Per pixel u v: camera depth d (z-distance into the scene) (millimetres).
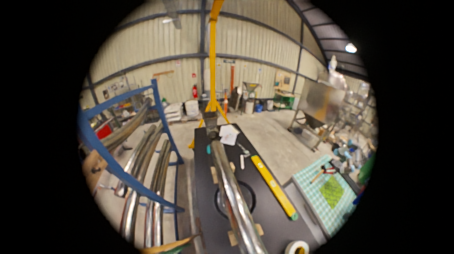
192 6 1285
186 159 1623
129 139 1901
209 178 598
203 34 1984
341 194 339
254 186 547
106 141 248
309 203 423
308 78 4127
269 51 2907
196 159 739
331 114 1227
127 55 1467
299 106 2068
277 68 3394
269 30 2343
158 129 935
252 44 2621
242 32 2271
